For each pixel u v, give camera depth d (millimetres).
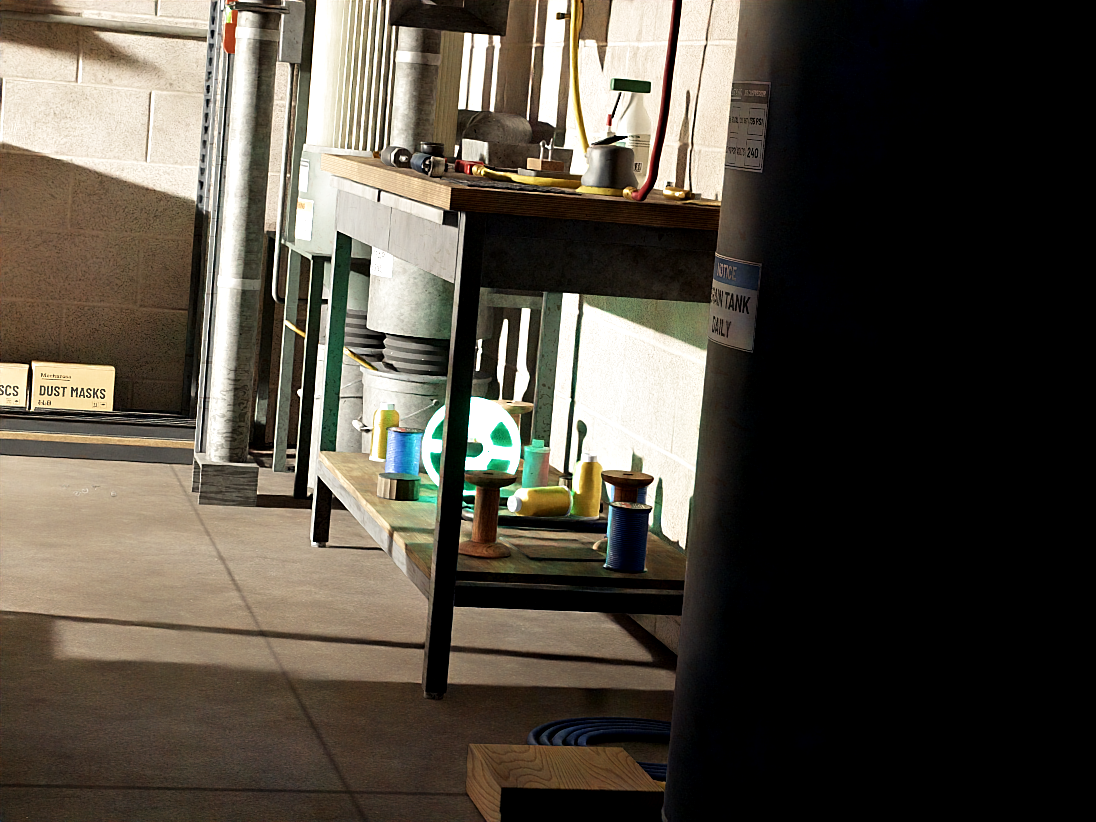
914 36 2406
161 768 3776
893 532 2452
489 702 4371
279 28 6643
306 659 4575
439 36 5919
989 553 2442
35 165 7026
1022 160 2398
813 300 2478
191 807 3589
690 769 2634
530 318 6248
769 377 2522
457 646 4795
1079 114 2399
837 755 2489
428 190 4394
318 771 3835
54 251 7069
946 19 2394
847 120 2446
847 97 2445
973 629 2451
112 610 4845
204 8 7074
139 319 7148
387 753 3975
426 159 4715
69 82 7019
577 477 5034
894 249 2429
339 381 5655
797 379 2494
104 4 7010
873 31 2426
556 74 6130
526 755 3740
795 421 2497
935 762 2467
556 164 5305
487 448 5168
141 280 7135
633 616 5200
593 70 5782
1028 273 2411
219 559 5451
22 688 4183
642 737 4199
